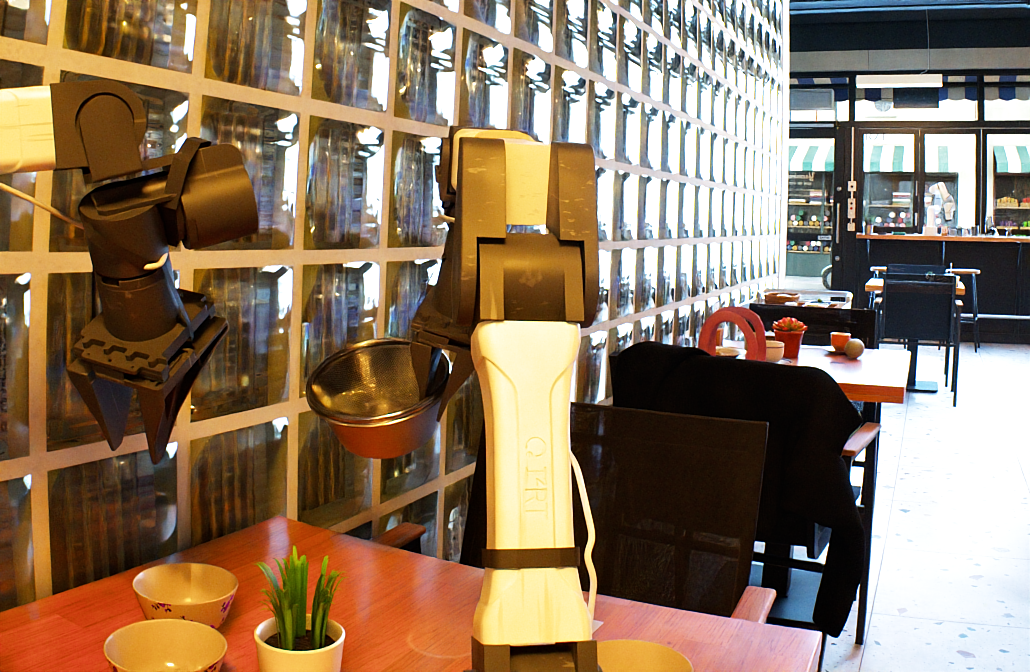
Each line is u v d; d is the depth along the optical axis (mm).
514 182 621
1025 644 2044
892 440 4436
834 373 2312
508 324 551
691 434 1338
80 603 765
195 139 631
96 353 608
